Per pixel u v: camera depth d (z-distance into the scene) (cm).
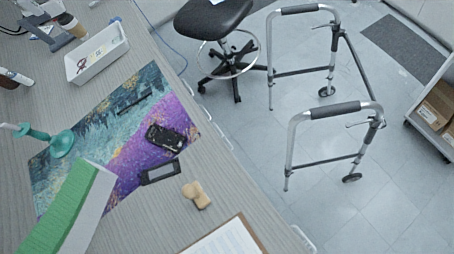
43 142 60.5
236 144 153.4
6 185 52.5
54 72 73.5
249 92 168.4
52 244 39.2
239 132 156.6
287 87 167.8
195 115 59.2
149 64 68.2
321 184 139.4
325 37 185.1
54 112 65.1
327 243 125.5
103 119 61.5
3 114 64.9
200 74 178.9
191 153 55.1
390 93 160.5
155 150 56.0
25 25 70.2
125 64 69.8
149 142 57.1
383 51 176.3
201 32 110.4
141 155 55.8
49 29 84.8
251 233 46.8
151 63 68.3
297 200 136.7
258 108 162.7
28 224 50.1
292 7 80.1
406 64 169.5
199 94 171.3
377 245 122.1
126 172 54.2
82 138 59.6
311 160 145.7
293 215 133.5
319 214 132.5
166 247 46.5
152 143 56.9
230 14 111.6
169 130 56.7
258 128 156.7
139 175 52.7
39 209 51.4
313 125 154.8
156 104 61.6
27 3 66.2
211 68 180.3
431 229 121.5
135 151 56.4
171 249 46.3
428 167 137.1
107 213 50.1
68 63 68.4
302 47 182.0
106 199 50.8
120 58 71.5
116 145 57.5
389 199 132.0
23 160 58.3
